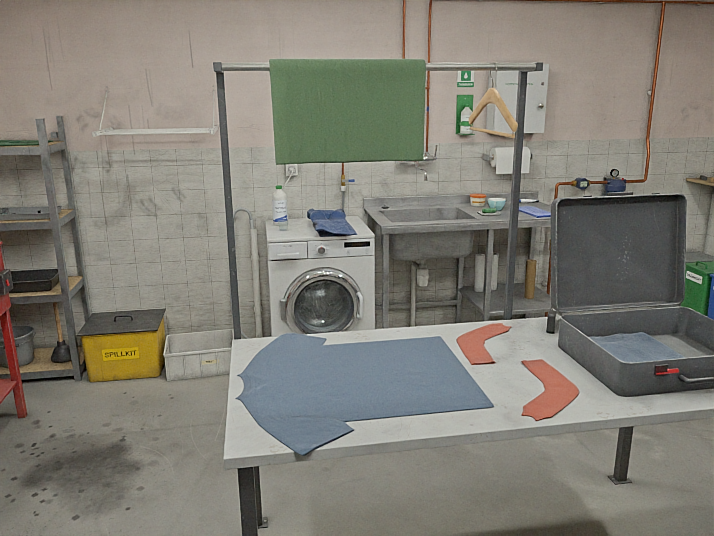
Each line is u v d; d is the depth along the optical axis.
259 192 3.823
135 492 2.576
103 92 3.514
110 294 3.835
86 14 3.392
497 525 2.365
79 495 2.559
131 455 2.839
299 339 2.200
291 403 1.749
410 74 1.944
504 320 2.379
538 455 2.815
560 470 2.703
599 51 3.953
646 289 2.220
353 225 3.658
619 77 4.024
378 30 3.682
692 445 2.885
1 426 3.094
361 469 2.721
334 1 3.595
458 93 3.869
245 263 3.930
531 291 3.924
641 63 4.024
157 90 3.561
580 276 2.171
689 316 2.180
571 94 3.999
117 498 2.539
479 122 3.944
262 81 3.647
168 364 3.541
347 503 2.497
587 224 2.155
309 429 1.614
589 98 4.027
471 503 2.492
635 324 2.182
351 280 3.452
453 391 1.812
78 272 3.760
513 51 3.857
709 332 2.086
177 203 3.755
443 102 3.868
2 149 3.176
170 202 3.746
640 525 2.359
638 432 2.998
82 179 3.622
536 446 2.887
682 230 2.192
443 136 3.928
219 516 2.426
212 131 3.255
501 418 1.670
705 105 4.184
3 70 3.397
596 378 1.897
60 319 3.824
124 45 3.467
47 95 3.469
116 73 3.499
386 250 3.483
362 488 2.591
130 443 2.936
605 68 3.991
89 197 3.657
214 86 3.609
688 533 2.315
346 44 3.672
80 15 3.389
